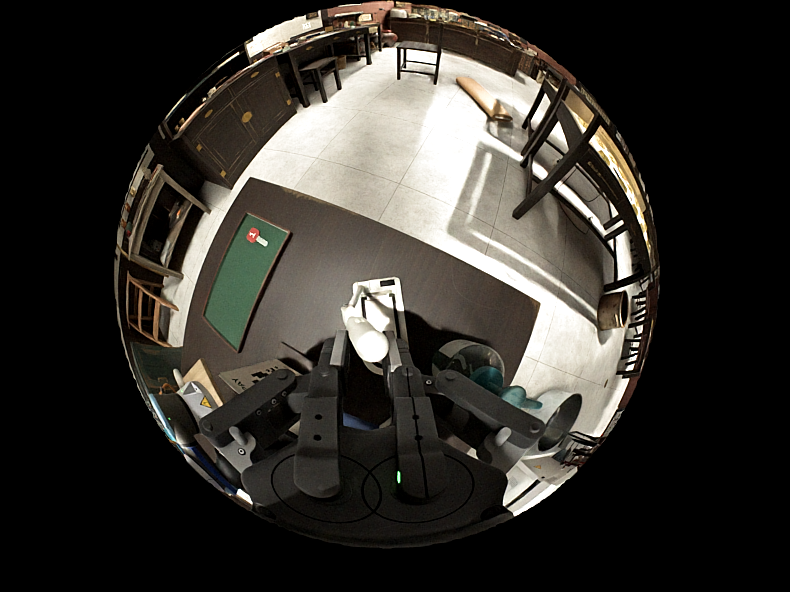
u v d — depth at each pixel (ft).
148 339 2.312
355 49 4.821
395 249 1.018
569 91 0.940
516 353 0.904
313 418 0.180
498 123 4.388
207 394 0.790
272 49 2.104
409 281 0.988
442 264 1.000
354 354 0.930
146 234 2.388
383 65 5.237
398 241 1.025
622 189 1.038
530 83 5.738
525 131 4.376
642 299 3.050
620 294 2.413
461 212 3.803
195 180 3.871
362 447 0.167
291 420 0.243
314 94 4.819
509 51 3.366
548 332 3.310
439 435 0.834
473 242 3.685
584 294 3.410
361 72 5.095
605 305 2.979
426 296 0.973
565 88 0.968
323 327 0.956
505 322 0.938
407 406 0.210
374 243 1.026
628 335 2.931
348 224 1.048
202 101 1.643
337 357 0.326
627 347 2.822
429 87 4.745
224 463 0.310
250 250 1.022
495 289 0.970
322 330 0.953
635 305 3.108
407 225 3.767
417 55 5.624
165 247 2.935
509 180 3.958
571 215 3.800
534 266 3.574
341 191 3.939
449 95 4.645
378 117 4.382
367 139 4.212
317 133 4.329
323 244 1.032
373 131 4.266
